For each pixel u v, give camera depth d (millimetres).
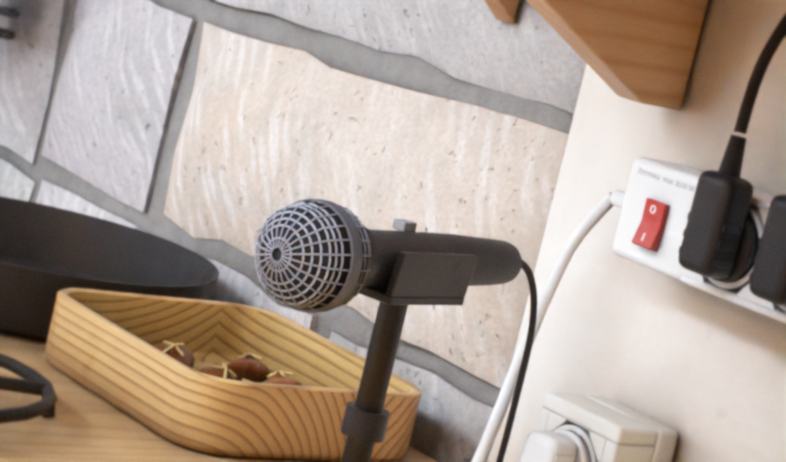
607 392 1286
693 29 1246
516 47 1392
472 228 1403
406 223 1076
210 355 1484
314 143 1536
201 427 1265
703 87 1251
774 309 1134
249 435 1276
